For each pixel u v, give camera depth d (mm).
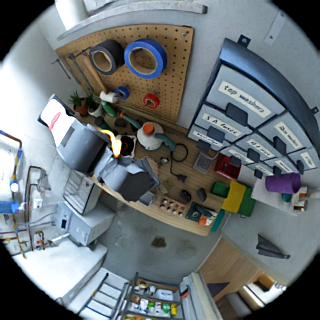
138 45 161
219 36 124
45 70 252
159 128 518
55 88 398
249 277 751
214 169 568
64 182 764
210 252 1111
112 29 150
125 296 503
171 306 400
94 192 852
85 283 413
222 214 1271
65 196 780
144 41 151
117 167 142
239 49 104
